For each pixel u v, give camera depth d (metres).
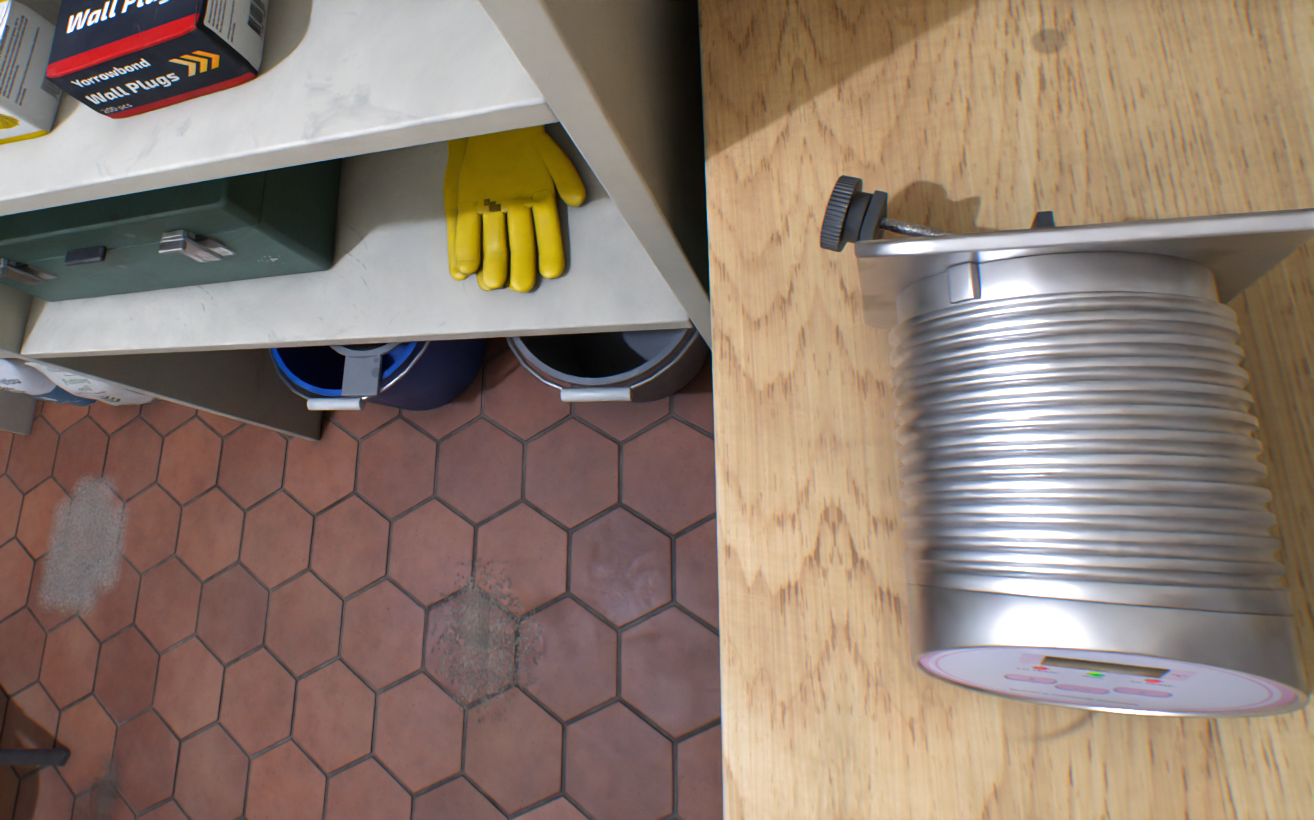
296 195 0.777
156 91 0.467
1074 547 0.235
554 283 0.709
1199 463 0.230
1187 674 0.231
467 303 0.741
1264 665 0.216
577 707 1.200
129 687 1.564
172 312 0.903
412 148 0.824
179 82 0.458
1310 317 0.300
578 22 0.336
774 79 0.426
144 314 0.921
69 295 0.964
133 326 0.923
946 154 0.377
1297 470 0.289
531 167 0.739
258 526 1.547
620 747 1.158
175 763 1.467
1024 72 0.372
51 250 0.817
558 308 0.700
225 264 0.823
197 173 0.469
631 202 0.450
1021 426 0.251
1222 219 0.190
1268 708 0.246
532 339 1.210
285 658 1.437
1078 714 0.295
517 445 1.370
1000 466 0.252
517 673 1.253
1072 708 0.297
